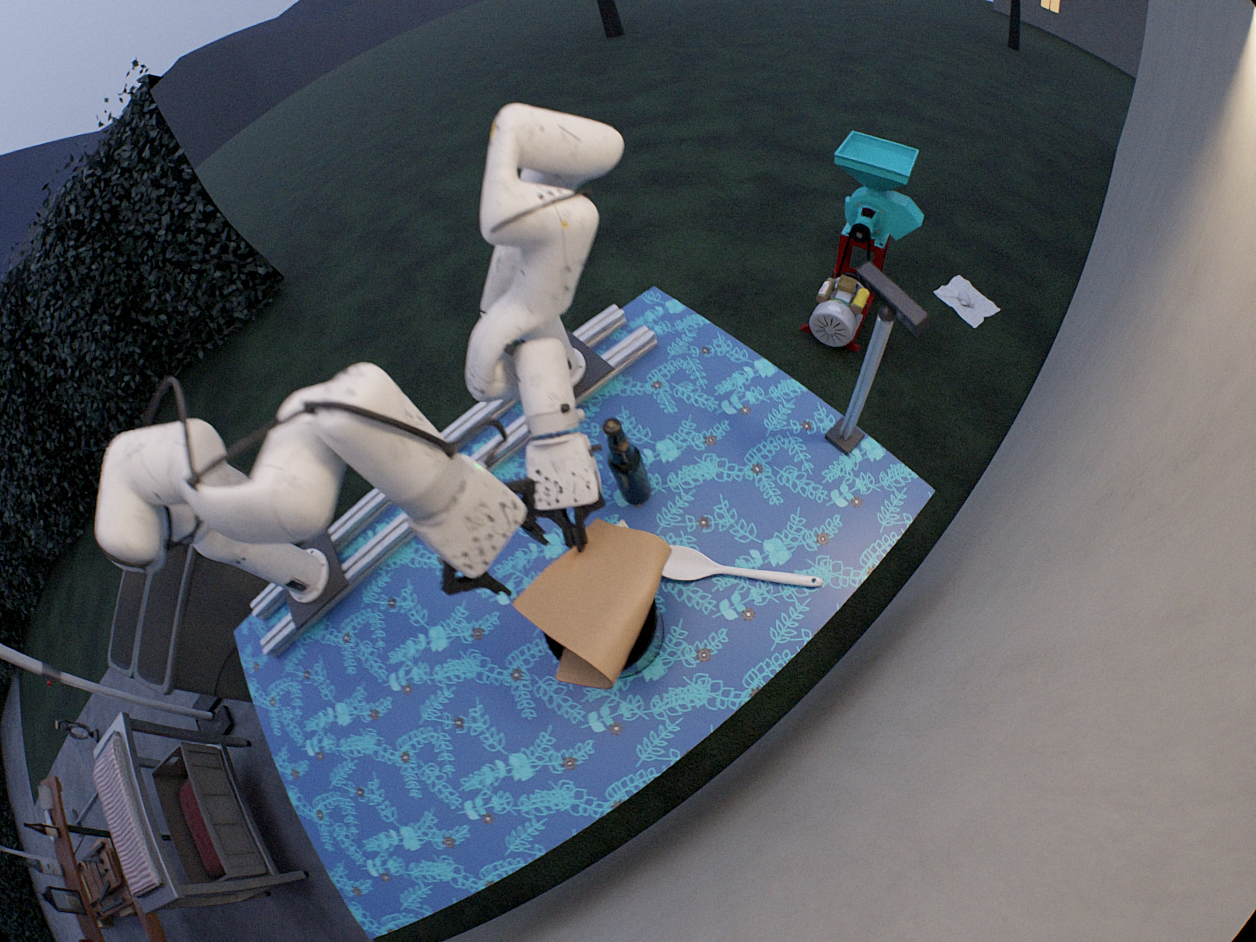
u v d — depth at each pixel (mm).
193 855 899
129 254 2046
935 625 662
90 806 1206
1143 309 433
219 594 1048
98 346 2241
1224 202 149
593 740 683
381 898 555
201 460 323
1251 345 108
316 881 1129
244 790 1354
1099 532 293
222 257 2652
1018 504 688
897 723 454
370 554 890
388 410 331
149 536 318
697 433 931
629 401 1001
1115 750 110
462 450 1024
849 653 1277
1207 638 86
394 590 884
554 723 708
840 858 271
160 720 1569
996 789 184
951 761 268
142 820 663
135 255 2159
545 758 679
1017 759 190
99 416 2519
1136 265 566
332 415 308
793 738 887
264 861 1018
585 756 672
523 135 475
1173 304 299
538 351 631
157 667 884
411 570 900
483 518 453
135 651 833
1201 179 217
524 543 884
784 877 310
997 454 1463
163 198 1942
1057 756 154
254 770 1406
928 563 1267
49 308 1758
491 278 666
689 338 1058
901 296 530
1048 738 176
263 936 932
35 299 1589
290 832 1249
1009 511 724
